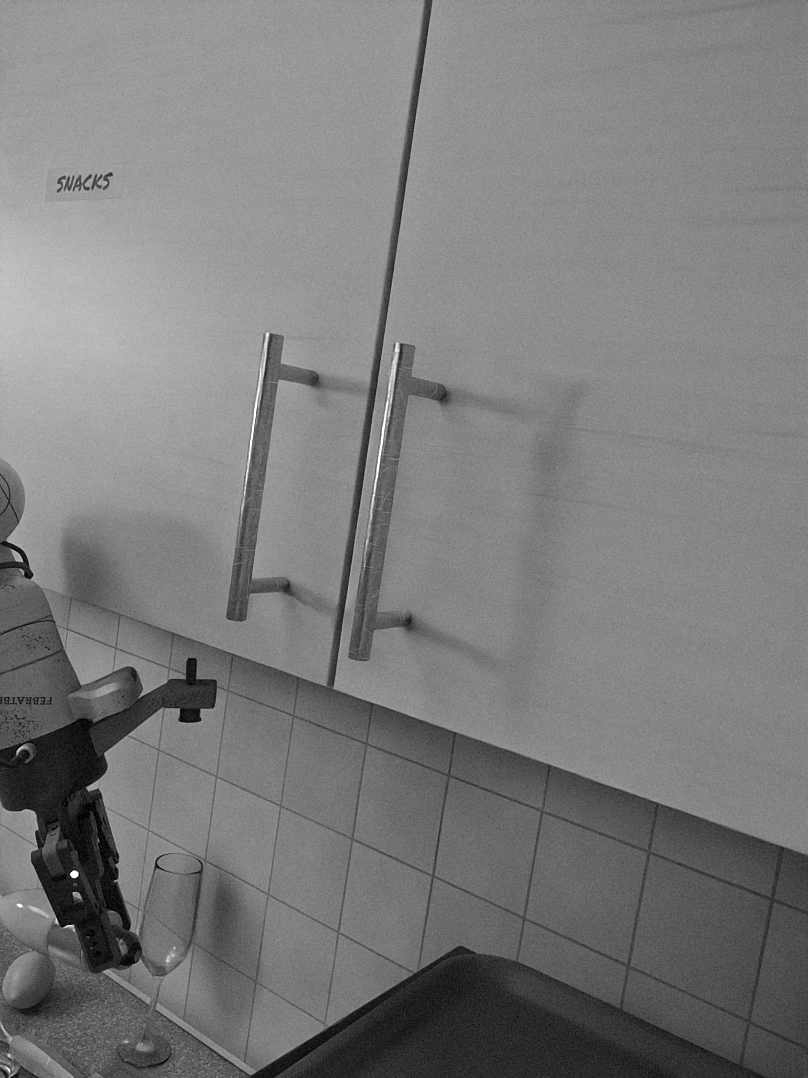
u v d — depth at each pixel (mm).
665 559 461
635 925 808
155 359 676
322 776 1008
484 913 893
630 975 810
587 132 487
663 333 463
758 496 436
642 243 470
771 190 434
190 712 704
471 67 527
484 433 520
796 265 428
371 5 568
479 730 520
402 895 947
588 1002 729
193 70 657
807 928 729
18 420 772
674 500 459
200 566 648
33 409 760
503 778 883
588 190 486
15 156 778
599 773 480
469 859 903
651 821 801
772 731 432
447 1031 694
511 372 511
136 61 692
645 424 468
